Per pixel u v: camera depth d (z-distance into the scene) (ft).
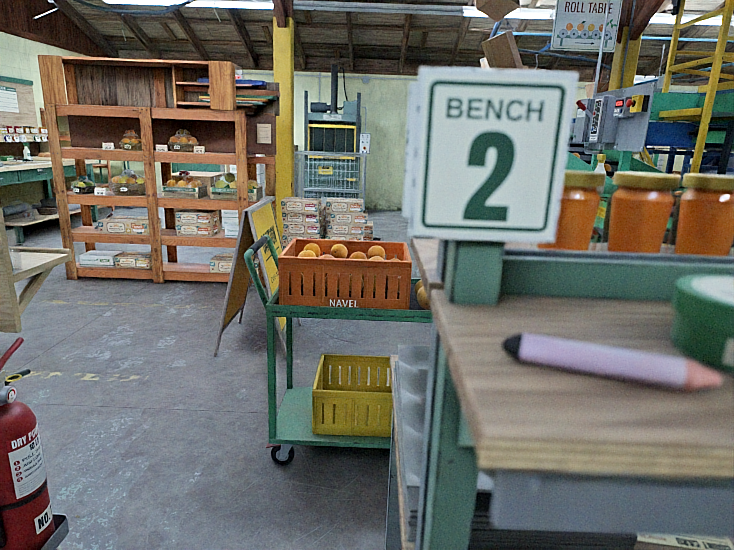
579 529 0.776
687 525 0.771
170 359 9.943
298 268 6.147
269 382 6.408
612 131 9.307
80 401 8.309
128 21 24.954
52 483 6.388
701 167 16.799
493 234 1.226
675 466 0.727
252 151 14.747
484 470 2.016
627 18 16.945
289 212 16.357
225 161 13.887
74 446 7.140
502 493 0.760
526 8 22.081
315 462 6.988
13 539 3.836
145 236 14.511
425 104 1.146
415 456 2.121
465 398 0.868
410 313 6.115
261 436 7.538
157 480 6.514
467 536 1.496
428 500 1.570
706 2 22.578
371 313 6.123
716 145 13.654
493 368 0.935
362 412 6.679
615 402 0.828
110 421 7.778
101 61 13.518
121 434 7.459
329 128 29.304
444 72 1.129
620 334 1.127
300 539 5.652
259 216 9.970
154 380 9.092
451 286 1.291
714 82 11.372
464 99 1.142
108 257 14.884
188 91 14.456
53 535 4.070
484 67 24.248
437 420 1.442
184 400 8.459
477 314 1.222
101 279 14.963
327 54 28.735
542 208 1.207
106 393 8.588
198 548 5.480
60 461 6.811
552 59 27.701
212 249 19.247
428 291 1.493
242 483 6.517
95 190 14.264
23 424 3.735
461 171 1.186
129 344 10.559
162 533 5.664
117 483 6.432
